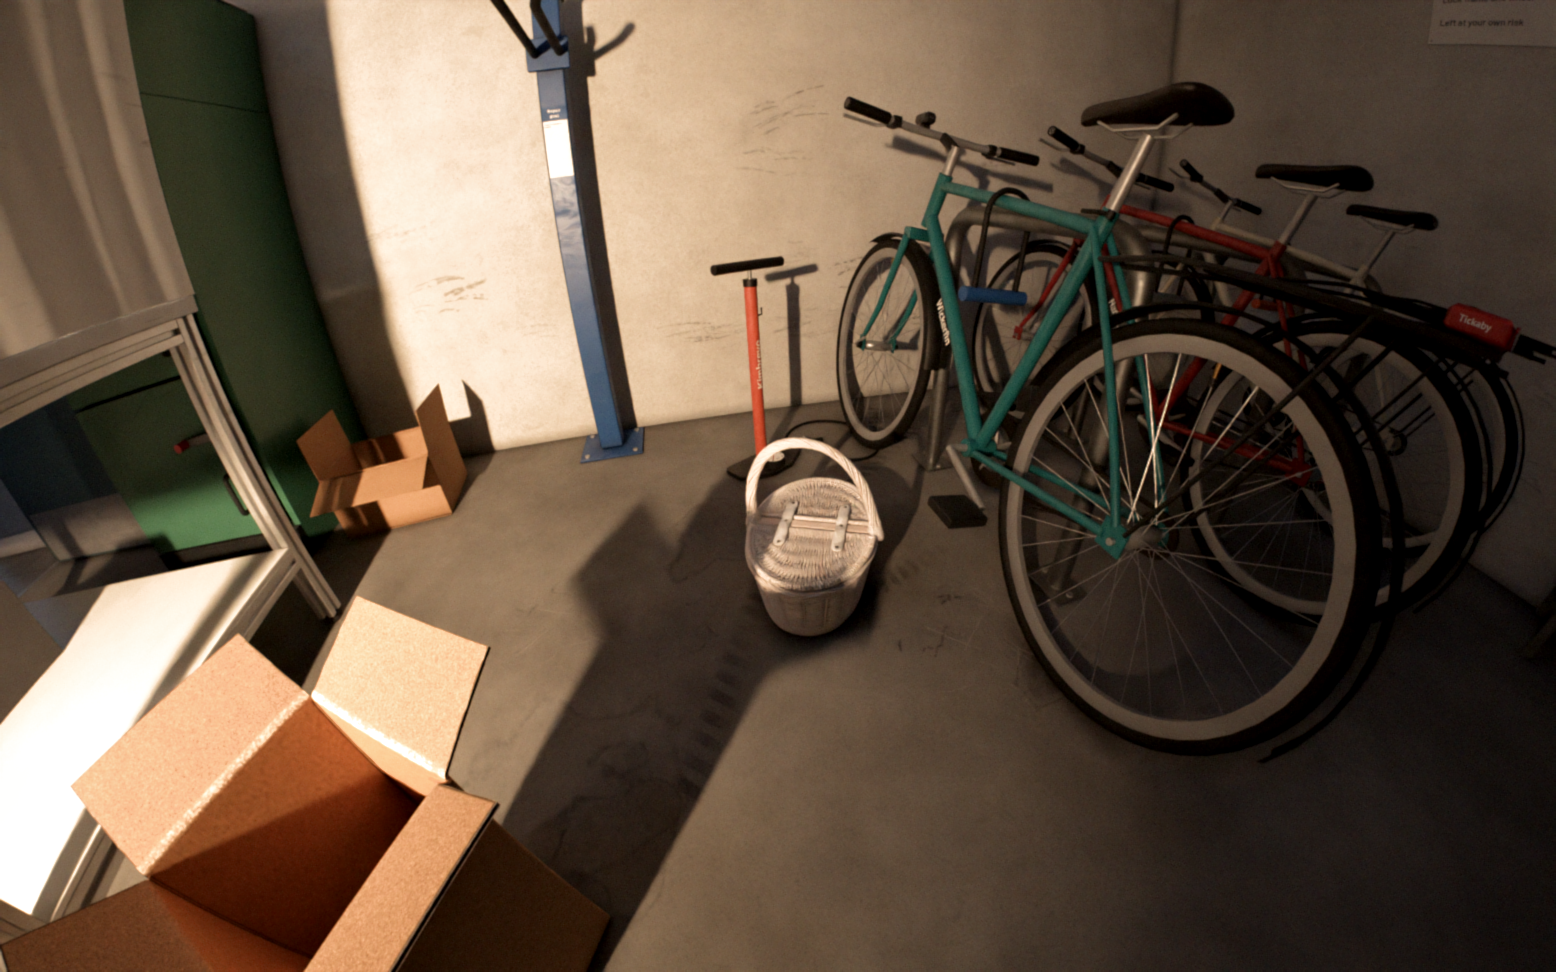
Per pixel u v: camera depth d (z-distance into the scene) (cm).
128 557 102.3
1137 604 99.1
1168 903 48.9
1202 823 57.4
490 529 125.4
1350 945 36.8
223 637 57.1
